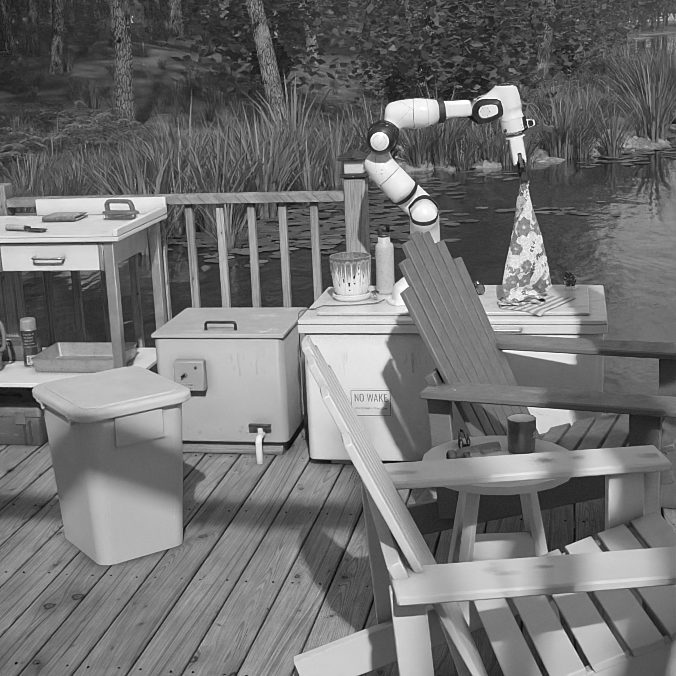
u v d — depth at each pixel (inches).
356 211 200.49
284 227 204.48
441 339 151.59
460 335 157.32
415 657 98.46
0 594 147.67
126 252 194.72
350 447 94.03
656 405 137.08
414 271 152.40
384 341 179.46
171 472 156.41
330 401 96.65
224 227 206.65
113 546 154.11
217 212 205.95
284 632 135.21
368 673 125.84
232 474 184.70
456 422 180.45
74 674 128.17
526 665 104.70
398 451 183.18
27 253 187.25
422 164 754.61
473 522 130.90
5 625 139.70
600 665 101.17
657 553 99.20
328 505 170.97
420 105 178.01
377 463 110.46
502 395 143.42
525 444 134.36
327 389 98.10
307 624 136.81
